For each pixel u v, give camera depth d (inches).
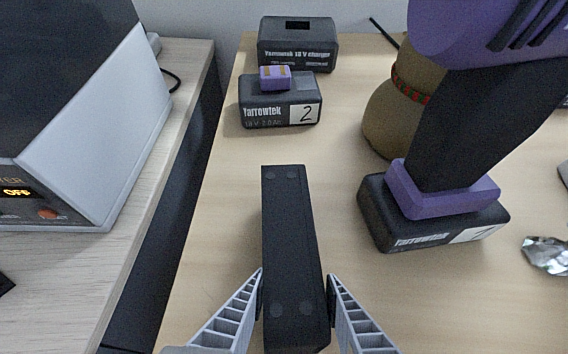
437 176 7.41
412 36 5.01
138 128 13.67
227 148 13.28
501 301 9.12
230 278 9.37
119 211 12.48
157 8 22.27
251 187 11.81
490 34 3.90
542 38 3.94
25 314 10.21
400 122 11.05
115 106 11.95
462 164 7.15
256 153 13.09
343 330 5.21
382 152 12.38
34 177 8.81
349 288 9.22
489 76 5.28
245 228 10.56
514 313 8.92
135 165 13.61
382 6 21.66
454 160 6.92
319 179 12.13
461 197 8.18
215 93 25.12
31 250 11.66
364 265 9.71
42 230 11.79
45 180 8.90
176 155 16.14
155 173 14.25
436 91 6.52
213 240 10.24
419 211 8.24
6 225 11.56
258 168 12.50
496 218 9.08
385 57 18.85
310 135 13.94
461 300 9.09
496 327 8.66
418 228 8.77
